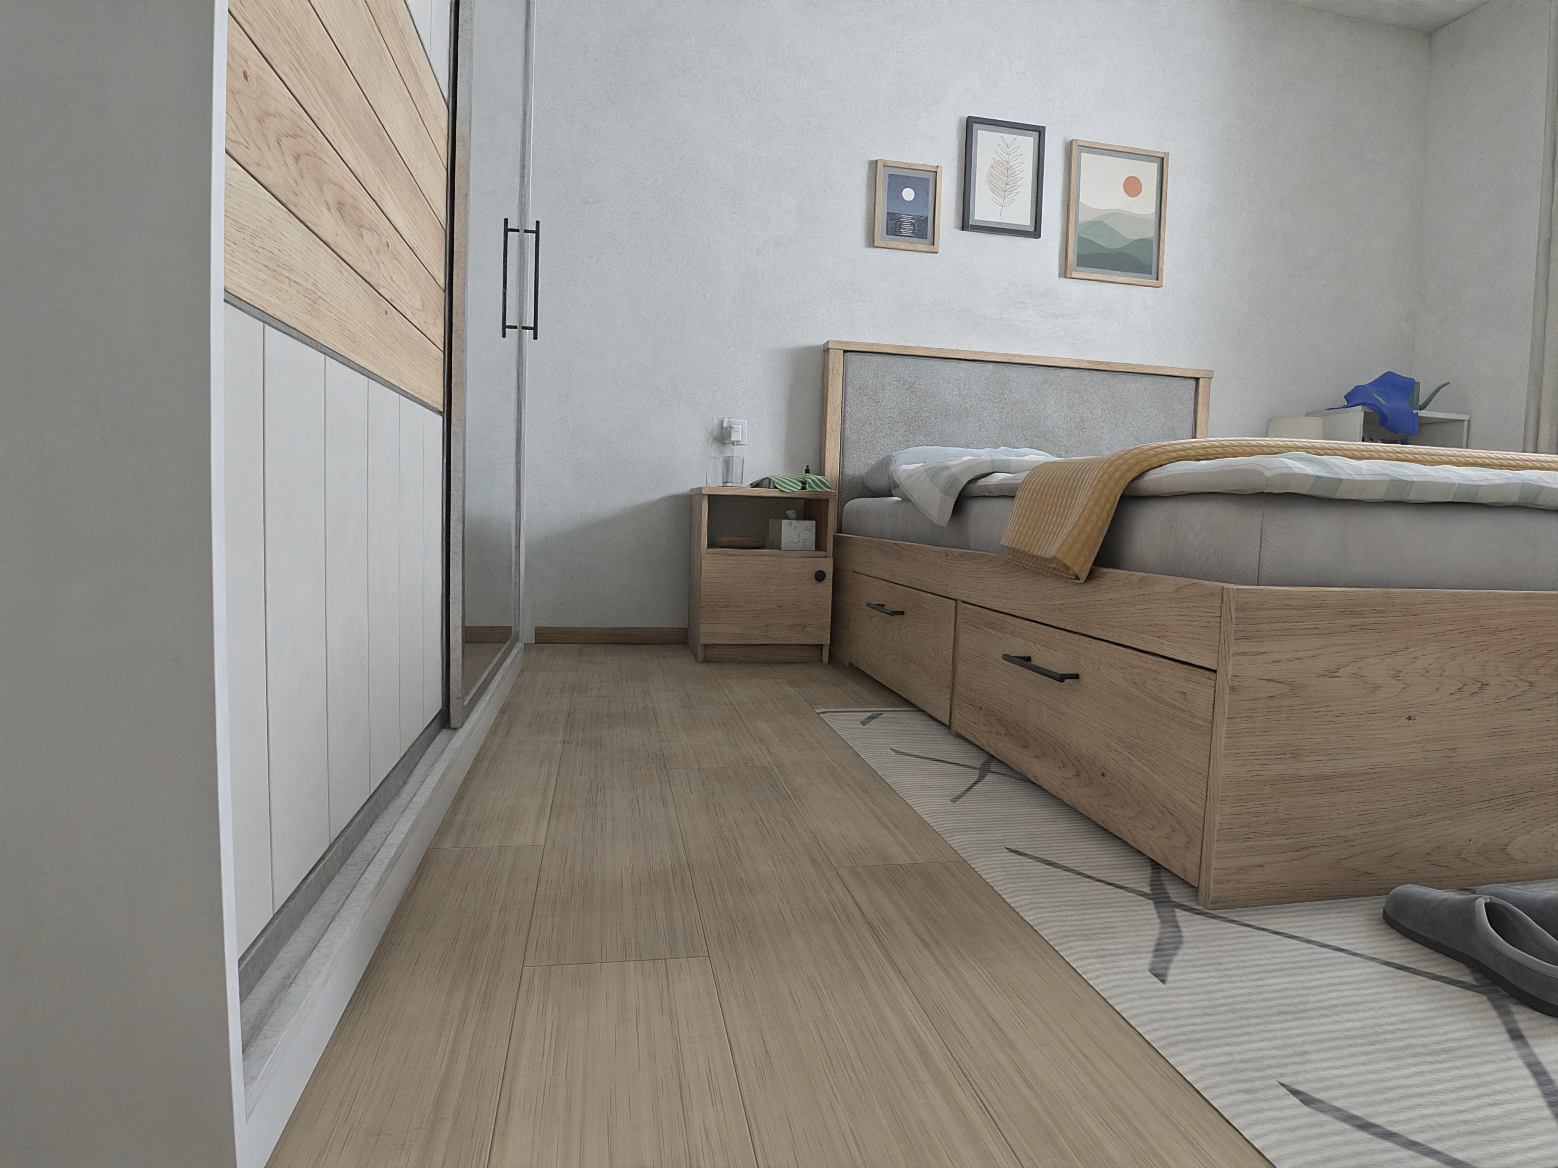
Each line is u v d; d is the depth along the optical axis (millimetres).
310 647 815
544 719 1909
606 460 2932
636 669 2532
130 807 509
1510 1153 629
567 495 2917
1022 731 1544
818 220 2997
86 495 491
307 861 810
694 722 1931
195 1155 533
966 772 1601
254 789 684
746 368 2994
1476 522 1116
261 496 690
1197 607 1085
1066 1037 790
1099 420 3163
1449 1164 619
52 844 503
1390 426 3157
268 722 715
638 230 2887
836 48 2958
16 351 477
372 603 1033
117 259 483
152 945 518
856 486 3018
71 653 496
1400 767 1086
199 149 487
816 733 1871
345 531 920
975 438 3077
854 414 2996
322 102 799
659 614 3010
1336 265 3402
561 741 1737
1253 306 3346
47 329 480
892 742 1797
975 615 1752
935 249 3061
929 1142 650
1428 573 1102
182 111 483
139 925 516
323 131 806
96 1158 522
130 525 497
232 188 615
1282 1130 659
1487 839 1125
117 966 515
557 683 2295
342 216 874
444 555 1474
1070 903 1061
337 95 842
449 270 1445
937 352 3021
